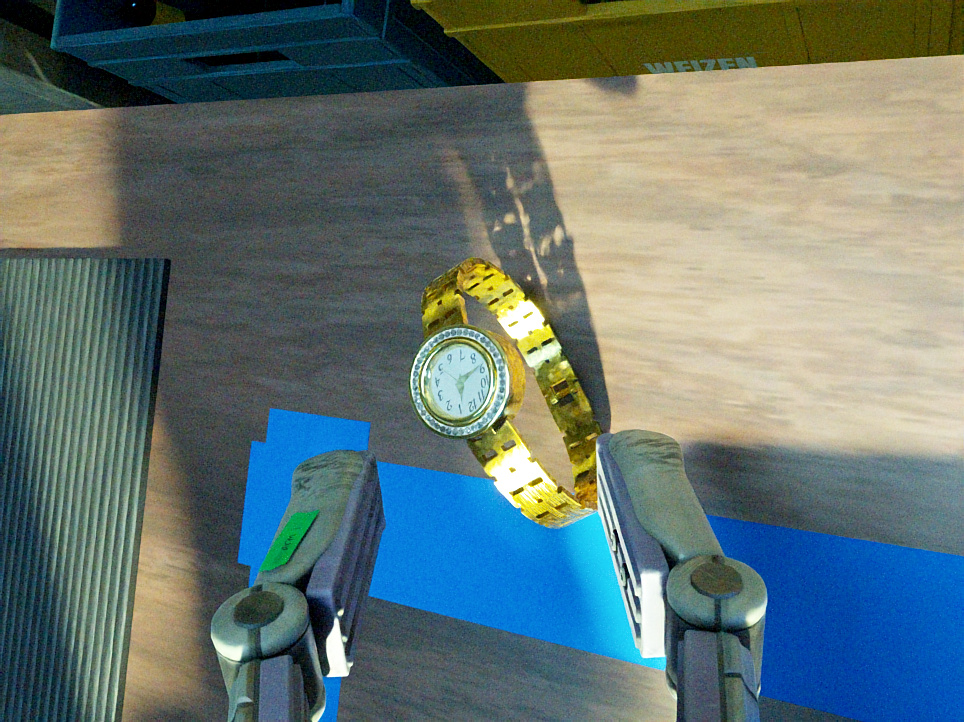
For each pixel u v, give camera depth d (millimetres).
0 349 316
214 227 275
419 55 601
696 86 205
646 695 197
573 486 210
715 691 86
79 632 283
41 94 734
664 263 205
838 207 188
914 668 172
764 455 190
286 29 566
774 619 186
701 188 202
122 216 296
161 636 269
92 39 639
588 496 192
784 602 185
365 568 126
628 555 110
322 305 252
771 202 194
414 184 241
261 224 266
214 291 273
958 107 178
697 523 113
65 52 717
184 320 278
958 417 173
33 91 728
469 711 217
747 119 199
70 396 296
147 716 269
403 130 244
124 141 300
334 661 110
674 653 102
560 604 209
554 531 211
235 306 268
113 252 297
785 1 437
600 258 212
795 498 186
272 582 108
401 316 238
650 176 208
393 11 565
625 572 113
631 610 113
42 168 320
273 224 264
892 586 176
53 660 287
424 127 241
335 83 664
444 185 236
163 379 280
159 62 668
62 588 288
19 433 307
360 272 246
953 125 178
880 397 180
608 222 212
